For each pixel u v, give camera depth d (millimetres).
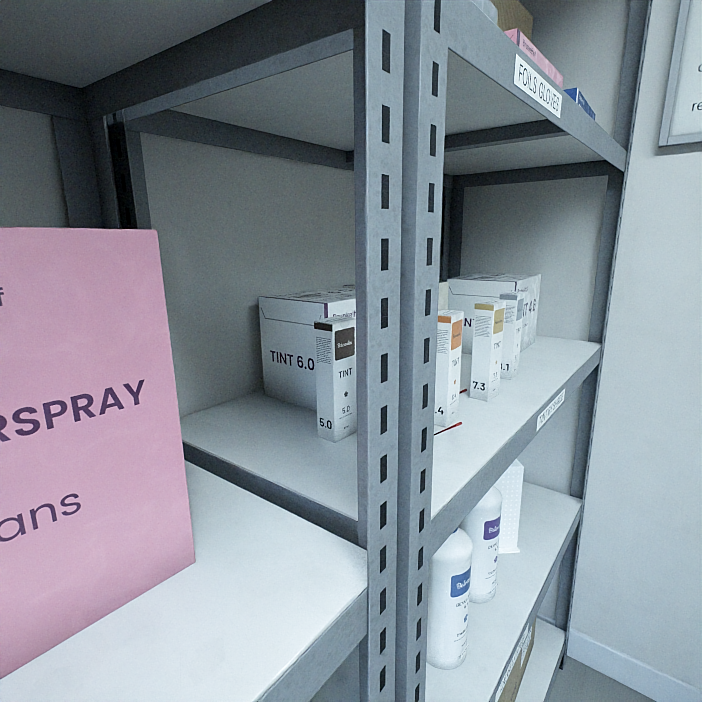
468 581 702
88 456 287
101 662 279
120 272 285
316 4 300
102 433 292
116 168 539
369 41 247
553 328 1179
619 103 976
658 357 1052
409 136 304
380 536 335
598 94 1022
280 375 709
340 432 573
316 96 533
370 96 254
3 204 477
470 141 717
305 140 769
